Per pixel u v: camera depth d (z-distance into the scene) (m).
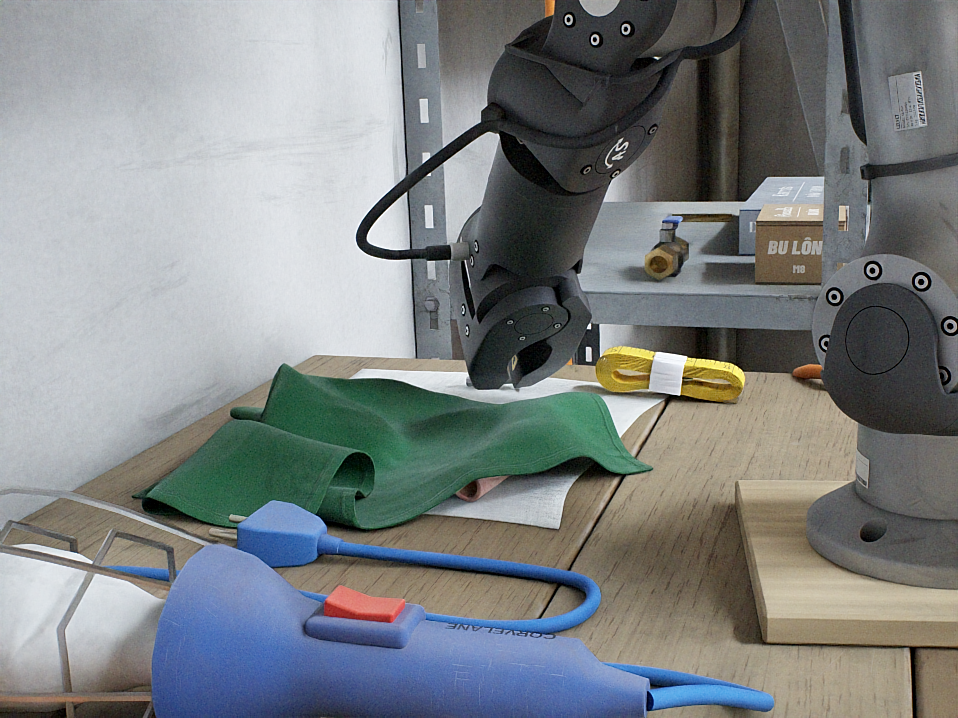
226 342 0.885
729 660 0.489
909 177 0.513
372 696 0.402
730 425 0.787
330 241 1.046
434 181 1.200
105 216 0.741
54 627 0.428
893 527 0.530
